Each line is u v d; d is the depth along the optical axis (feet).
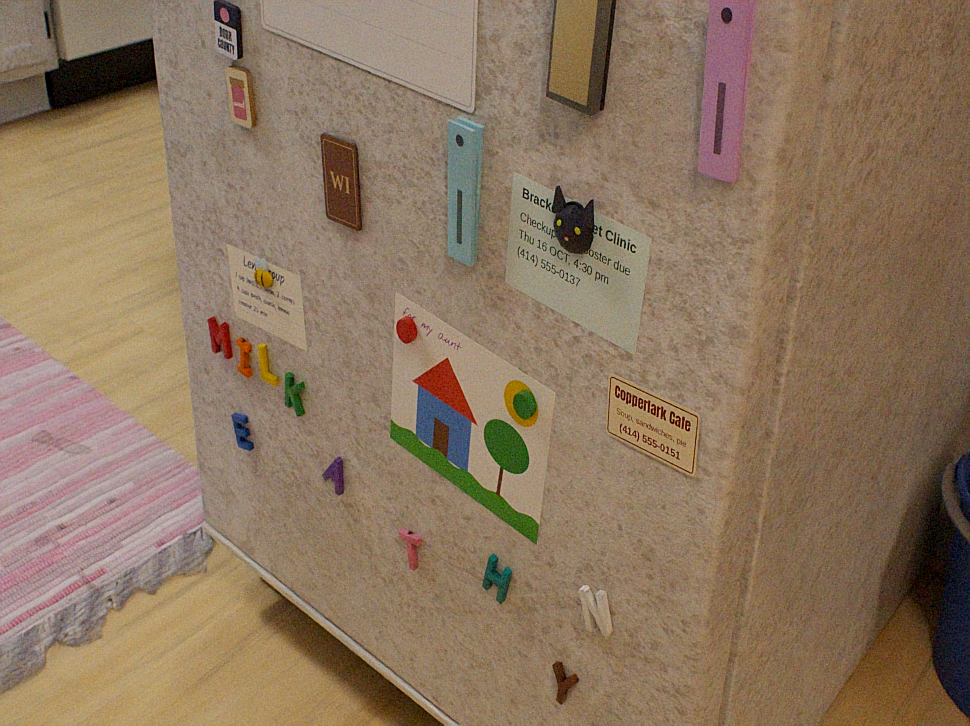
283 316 3.984
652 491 3.055
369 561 4.125
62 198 8.456
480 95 3.012
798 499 3.387
